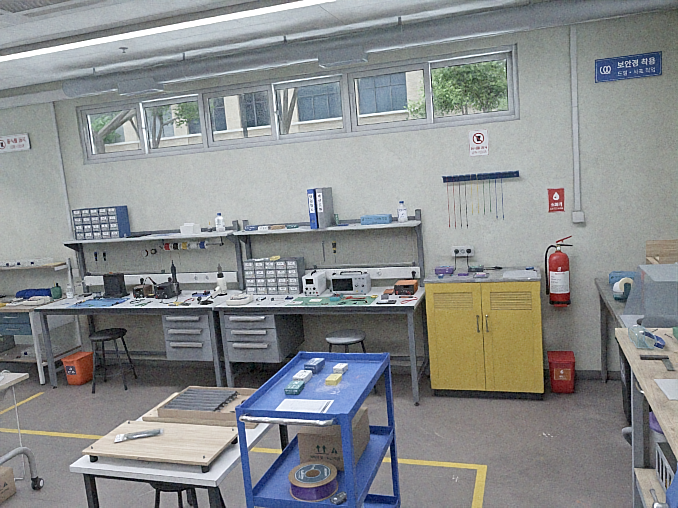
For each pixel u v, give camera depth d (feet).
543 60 13.616
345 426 6.834
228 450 7.959
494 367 13.570
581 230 13.968
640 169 13.369
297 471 7.756
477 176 14.488
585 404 13.074
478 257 14.819
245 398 9.487
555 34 13.450
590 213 13.846
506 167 14.256
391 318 15.799
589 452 10.997
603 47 13.195
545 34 13.513
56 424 14.504
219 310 14.890
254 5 11.435
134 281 17.825
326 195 15.123
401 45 13.562
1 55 13.486
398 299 14.025
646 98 13.100
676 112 12.966
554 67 13.569
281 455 8.478
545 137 13.875
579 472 10.346
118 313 16.031
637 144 13.305
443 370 13.960
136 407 15.172
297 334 15.940
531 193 14.178
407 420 13.034
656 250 12.721
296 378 8.282
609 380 14.301
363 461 8.302
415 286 14.504
